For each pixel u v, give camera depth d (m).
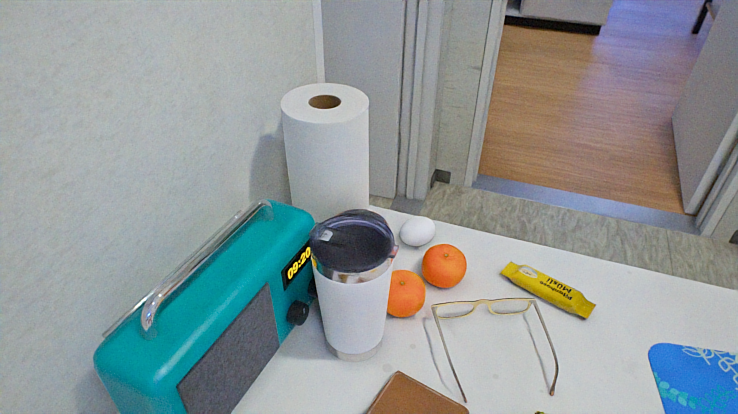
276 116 0.718
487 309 0.659
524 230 1.925
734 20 2.045
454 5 1.721
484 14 1.705
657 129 2.565
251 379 0.530
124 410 0.451
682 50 3.436
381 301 0.538
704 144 1.990
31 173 0.382
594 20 3.565
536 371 0.587
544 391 0.566
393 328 0.632
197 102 0.545
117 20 0.424
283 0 0.667
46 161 0.391
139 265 0.516
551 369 0.589
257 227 0.546
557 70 3.151
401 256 0.736
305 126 0.586
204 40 0.534
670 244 1.874
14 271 0.387
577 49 3.438
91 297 0.465
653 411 0.550
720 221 1.853
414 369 0.586
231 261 0.504
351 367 0.587
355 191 0.661
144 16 0.450
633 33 3.699
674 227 1.949
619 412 0.549
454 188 2.137
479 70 1.825
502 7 1.718
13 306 0.393
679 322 0.648
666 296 0.682
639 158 2.345
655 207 2.051
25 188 0.380
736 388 0.573
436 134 1.983
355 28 1.668
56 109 0.389
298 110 0.603
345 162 0.622
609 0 3.462
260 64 0.648
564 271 0.717
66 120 0.399
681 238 1.902
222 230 0.489
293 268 0.551
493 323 0.641
